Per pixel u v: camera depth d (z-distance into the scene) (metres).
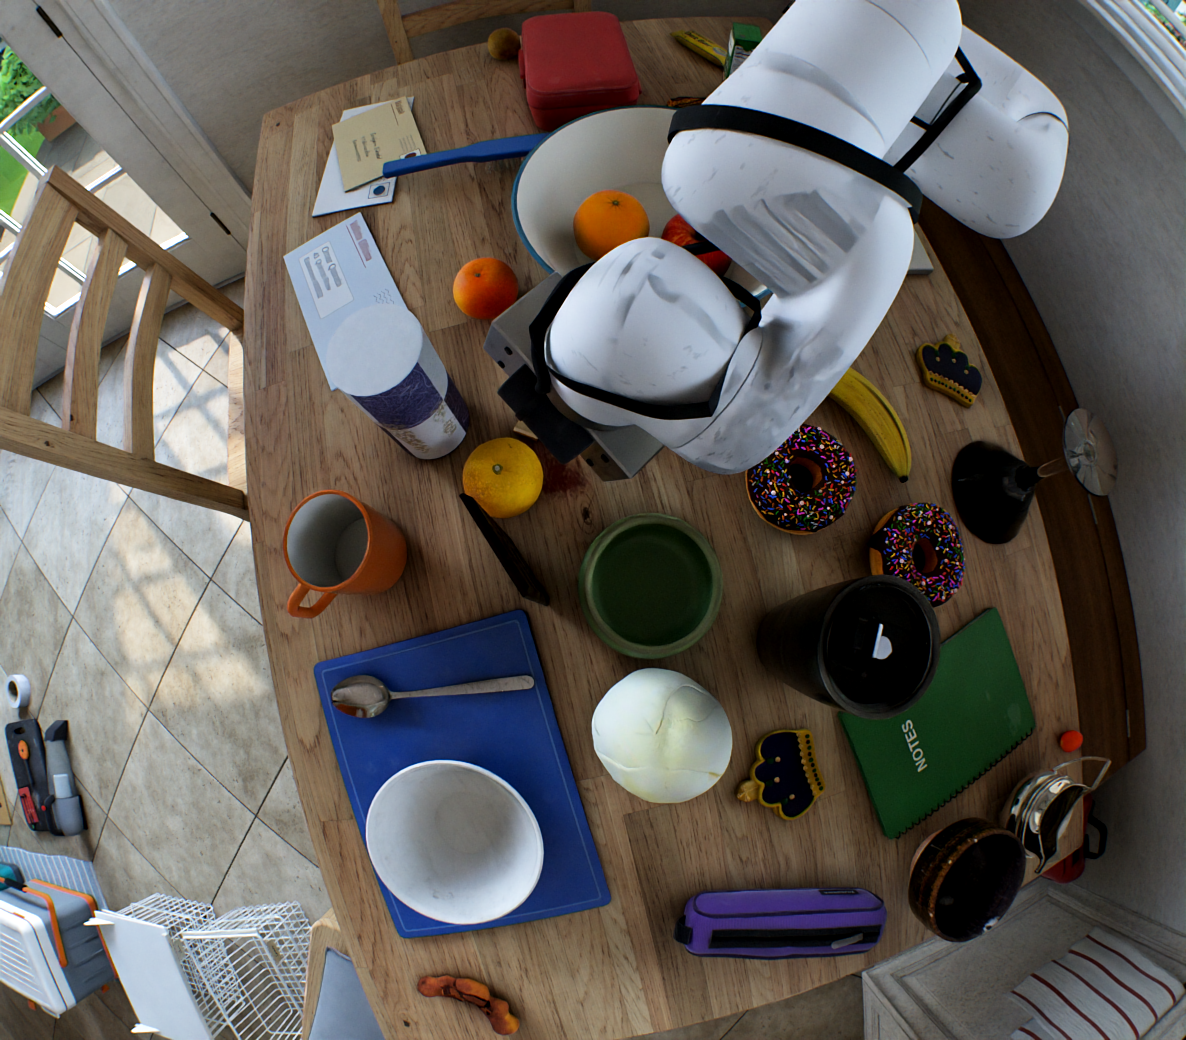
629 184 0.551
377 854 0.393
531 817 0.389
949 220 0.873
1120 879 0.662
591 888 0.434
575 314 0.220
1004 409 0.495
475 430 0.520
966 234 0.866
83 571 1.331
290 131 0.625
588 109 0.547
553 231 0.526
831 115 0.166
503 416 0.521
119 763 1.220
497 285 0.494
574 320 0.221
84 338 0.536
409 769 0.400
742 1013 1.024
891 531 0.440
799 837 0.436
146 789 1.204
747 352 0.222
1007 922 0.851
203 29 0.664
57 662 1.285
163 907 1.132
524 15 0.882
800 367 0.217
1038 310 0.831
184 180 1.027
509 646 0.477
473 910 0.387
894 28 0.143
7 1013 0.994
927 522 0.436
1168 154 0.370
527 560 0.496
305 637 0.494
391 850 0.408
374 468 0.520
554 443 0.339
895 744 0.434
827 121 0.168
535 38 0.537
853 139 0.171
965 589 0.466
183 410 1.397
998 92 0.262
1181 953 0.367
